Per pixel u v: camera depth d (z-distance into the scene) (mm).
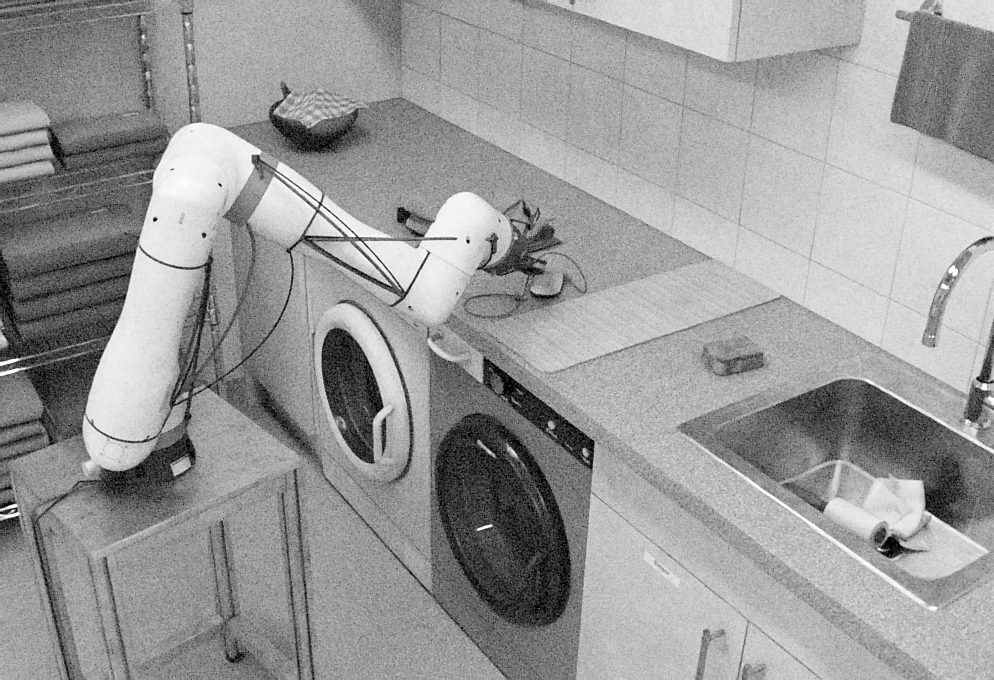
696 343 2132
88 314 2814
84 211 2918
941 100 1794
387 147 3058
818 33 1924
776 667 1708
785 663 1688
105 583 1874
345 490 3139
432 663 2631
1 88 2795
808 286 2255
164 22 2965
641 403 1941
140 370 1720
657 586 1926
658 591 1927
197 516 1969
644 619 1984
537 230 2463
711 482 1742
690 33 1885
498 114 3043
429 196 2750
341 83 3335
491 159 2990
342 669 2605
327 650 2658
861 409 2043
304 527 2162
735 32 1816
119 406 1738
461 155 3012
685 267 2416
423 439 2631
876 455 2035
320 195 1861
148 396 1743
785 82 2172
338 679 2577
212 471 2051
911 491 1886
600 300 2269
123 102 2991
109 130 2714
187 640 2478
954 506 1908
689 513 1735
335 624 2737
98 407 1752
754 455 1963
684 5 1880
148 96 2991
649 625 1975
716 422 1888
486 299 2272
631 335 2144
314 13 3196
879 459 2030
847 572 1557
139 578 2858
